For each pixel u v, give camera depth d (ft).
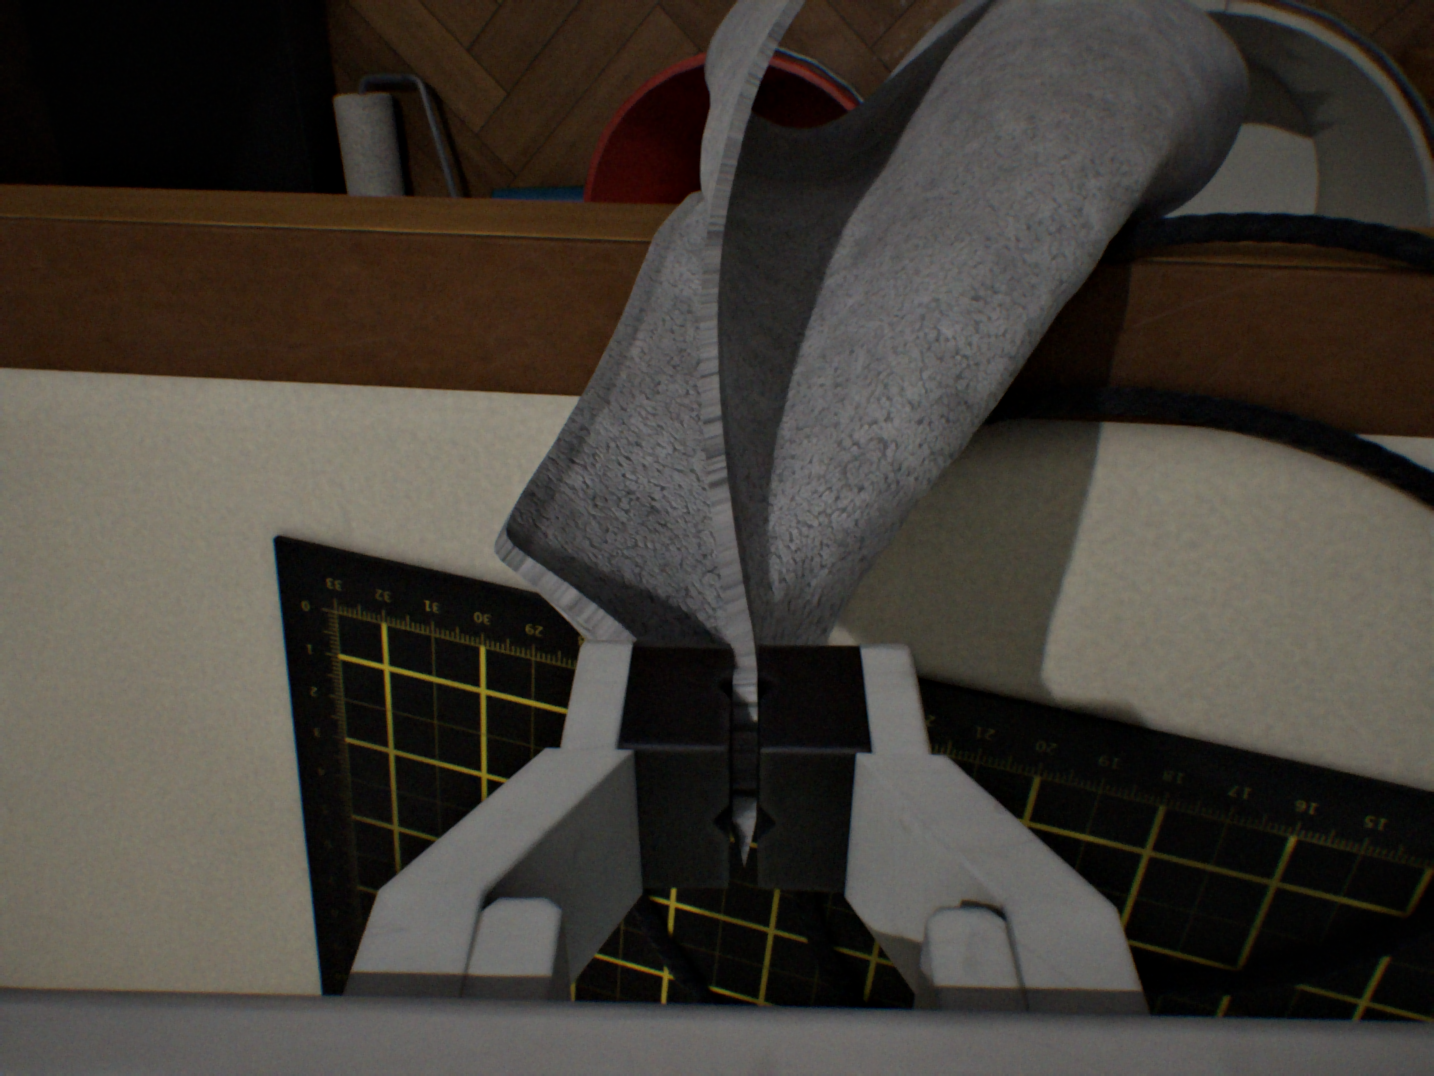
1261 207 2.782
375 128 3.398
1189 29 0.969
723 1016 0.226
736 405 0.470
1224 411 0.663
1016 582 0.759
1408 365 0.640
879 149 0.877
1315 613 0.714
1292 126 2.691
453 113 3.463
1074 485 0.720
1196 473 0.697
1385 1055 0.217
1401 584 0.692
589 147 3.396
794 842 0.346
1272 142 2.716
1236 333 0.657
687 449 0.564
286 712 0.996
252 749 1.028
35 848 1.181
